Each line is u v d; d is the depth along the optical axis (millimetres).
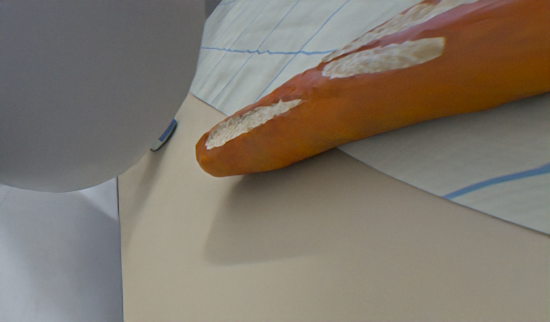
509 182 105
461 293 97
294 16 280
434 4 122
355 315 106
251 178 193
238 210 185
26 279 264
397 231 112
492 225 102
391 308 102
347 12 217
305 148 149
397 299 102
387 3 193
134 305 217
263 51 291
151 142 57
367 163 133
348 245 119
